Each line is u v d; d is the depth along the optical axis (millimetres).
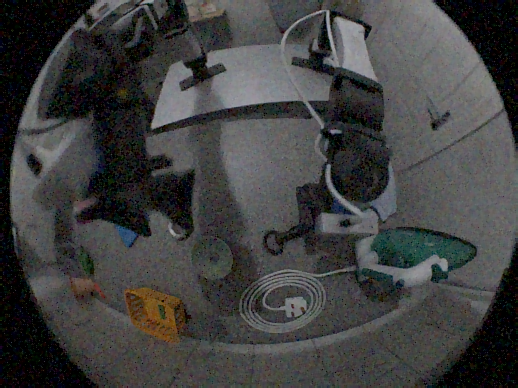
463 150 249
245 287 343
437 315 159
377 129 182
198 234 367
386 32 424
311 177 396
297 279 347
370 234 184
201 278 345
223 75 516
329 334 309
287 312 305
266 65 529
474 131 166
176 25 192
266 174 397
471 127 173
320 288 341
